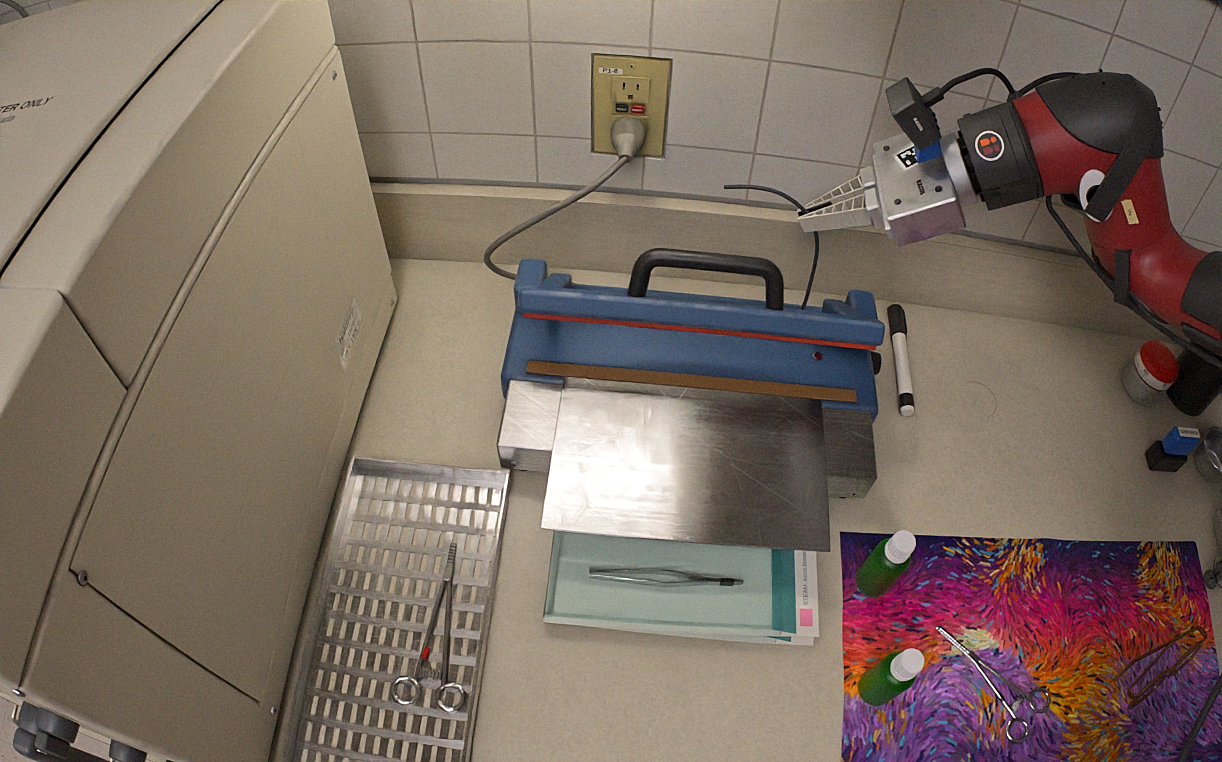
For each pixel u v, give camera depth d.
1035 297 0.787
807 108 0.662
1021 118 0.495
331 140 0.579
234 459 0.477
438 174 0.780
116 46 0.414
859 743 0.551
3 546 0.253
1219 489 0.673
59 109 0.371
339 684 0.584
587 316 0.649
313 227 0.570
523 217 0.799
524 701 0.582
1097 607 0.604
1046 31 0.538
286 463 0.562
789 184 0.739
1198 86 0.526
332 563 0.642
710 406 0.684
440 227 0.822
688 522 0.618
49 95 0.384
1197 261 0.459
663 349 0.725
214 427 0.448
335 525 0.650
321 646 0.603
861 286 0.820
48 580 0.284
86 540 0.316
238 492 0.485
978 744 0.541
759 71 0.637
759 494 0.632
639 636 0.614
